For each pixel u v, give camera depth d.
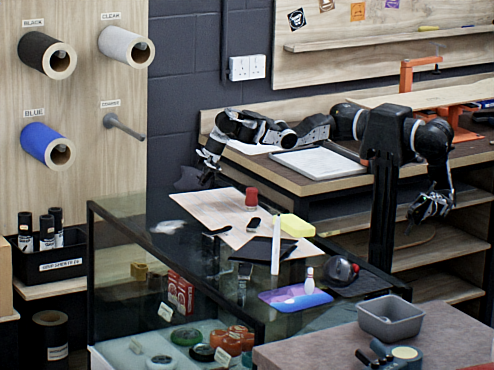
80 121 4.290
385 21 4.823
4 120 4.153
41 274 4.116
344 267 3.037
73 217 4.361
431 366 2.630
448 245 4.489
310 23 4.652
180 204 3.614
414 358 2.580
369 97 4.874
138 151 4.427
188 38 4.444
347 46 4.665
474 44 5.082
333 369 2.629
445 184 3.602
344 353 2.706
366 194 4.454
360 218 4.218
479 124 4.687
